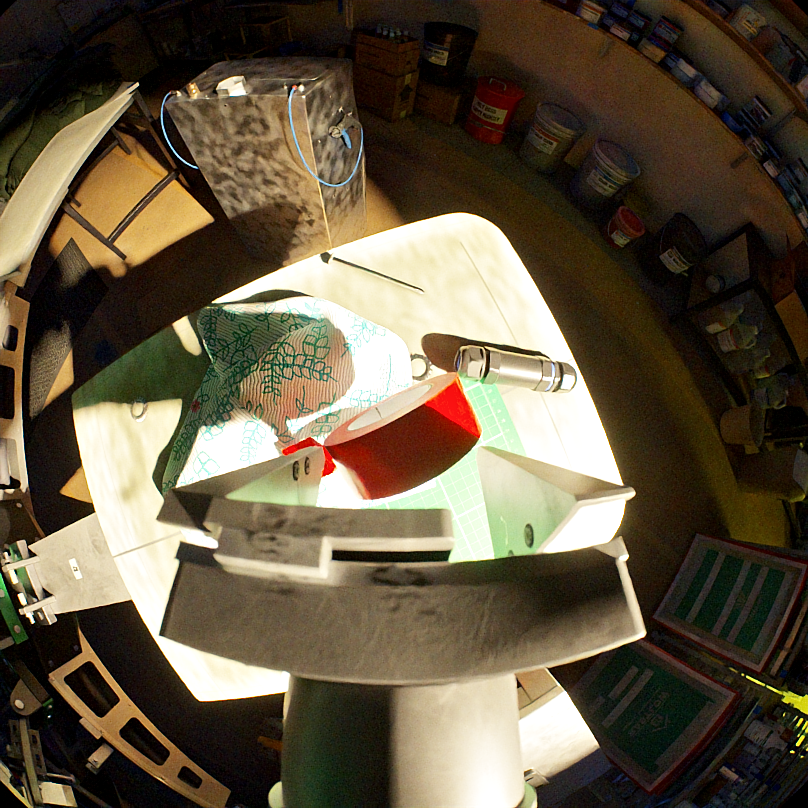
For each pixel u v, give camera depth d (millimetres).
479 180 1393
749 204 779
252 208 855
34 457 946
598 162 1144
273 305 245
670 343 1366
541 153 1323
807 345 654
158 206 1226
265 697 924
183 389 256
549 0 504
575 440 282
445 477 264
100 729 170
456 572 53
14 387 342
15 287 307
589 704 873
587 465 280
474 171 1403
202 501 62
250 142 559
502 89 1086
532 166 1444
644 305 1381
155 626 212
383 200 1318
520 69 1081
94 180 1226
